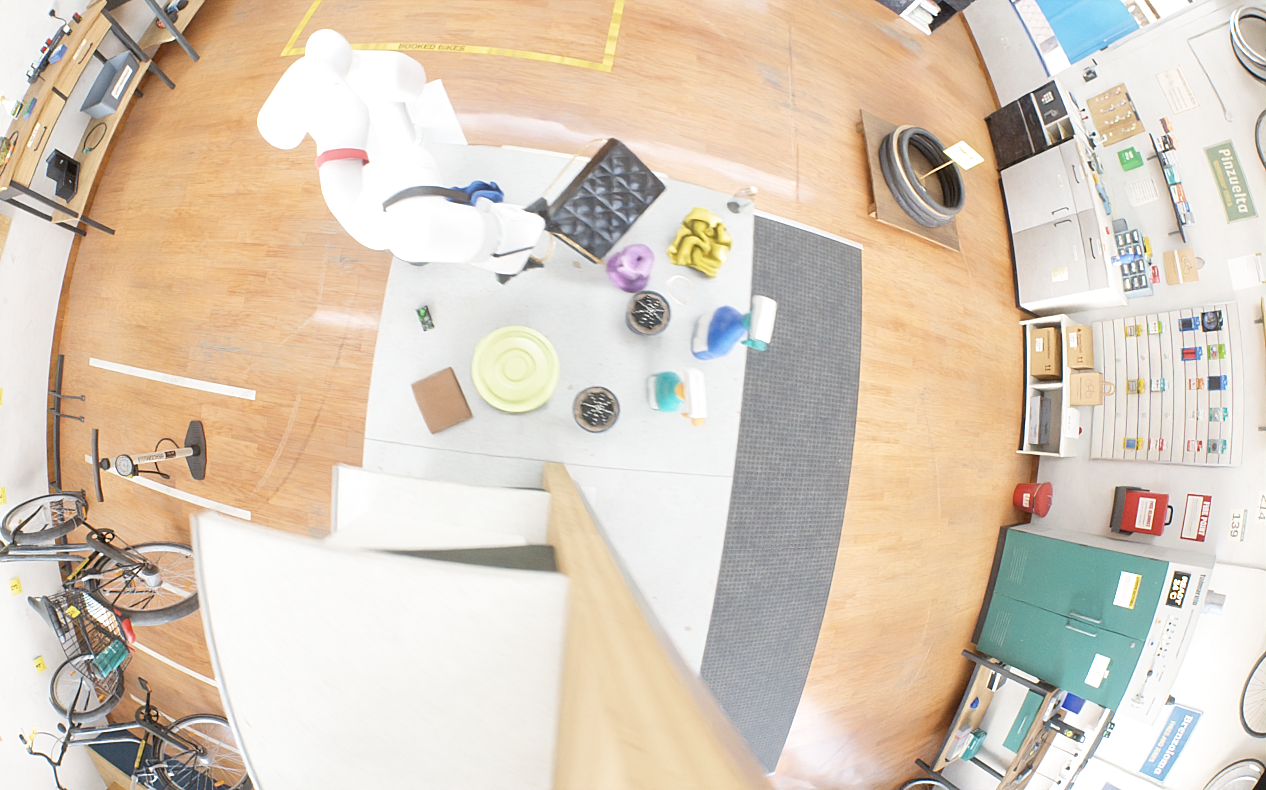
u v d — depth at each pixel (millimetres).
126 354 1249
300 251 1509
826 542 1973
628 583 311
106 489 1167
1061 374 2197
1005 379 2388
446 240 444
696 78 1940
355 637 243
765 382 1924
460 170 830
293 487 1469
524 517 554
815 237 2029
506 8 1736
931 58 2490
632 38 1876
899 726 2120
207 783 1039
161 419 1305
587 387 871
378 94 648
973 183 2436
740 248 959
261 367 1456
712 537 915
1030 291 2270
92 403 1164
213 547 220
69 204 864
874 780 2082
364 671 242
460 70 1680
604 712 142
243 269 1440
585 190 677
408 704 247
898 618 2093
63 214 852
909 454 2122
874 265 2116
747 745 1849
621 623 222
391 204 415
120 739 612
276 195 1479
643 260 787
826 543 1973
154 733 802
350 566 247
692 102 1925
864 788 2061
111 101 854
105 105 825
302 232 1511
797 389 1960
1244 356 698
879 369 2087
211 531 221
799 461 1949
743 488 1881
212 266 1397
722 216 953
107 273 1202
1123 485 1619
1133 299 1627
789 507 1930
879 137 2083
